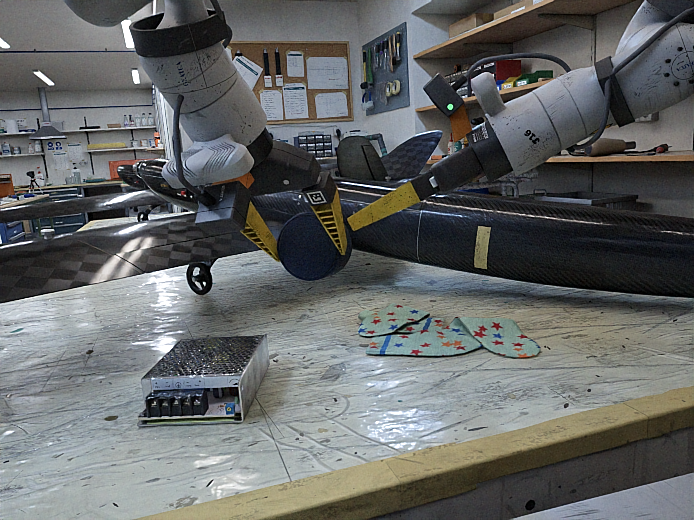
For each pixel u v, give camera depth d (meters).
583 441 0.417
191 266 0.933
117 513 0.358
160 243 0.694
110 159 9.055
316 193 0.552
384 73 4.368
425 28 3.889
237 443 0.437
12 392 0.571
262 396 0.521
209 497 0.369
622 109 0.509
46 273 0.557
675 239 0.653
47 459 0.432
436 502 0.386
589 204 2.545
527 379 0.519
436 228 0.789
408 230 0.812
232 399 0.500
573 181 3.184
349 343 0.650
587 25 2.868
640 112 0.513
